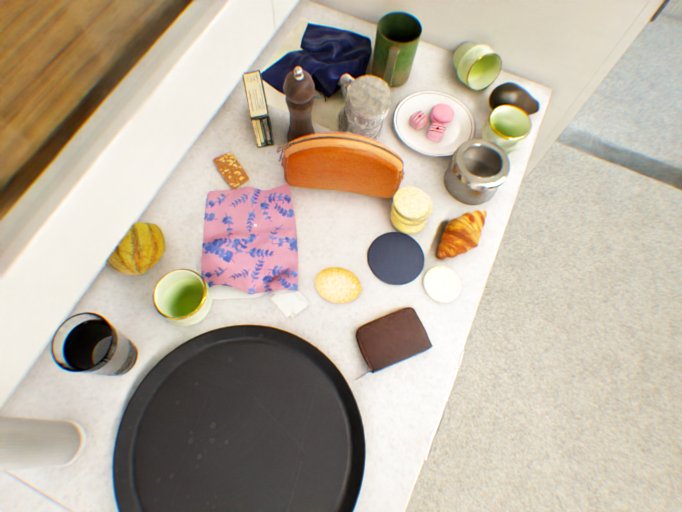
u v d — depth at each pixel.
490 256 0.783
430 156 0.862
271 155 0.852
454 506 1.437
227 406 0.667
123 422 0.636
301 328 0.722
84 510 0.610
